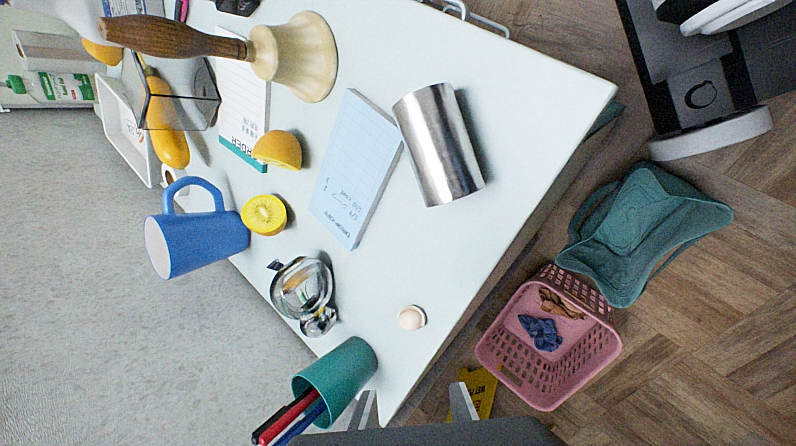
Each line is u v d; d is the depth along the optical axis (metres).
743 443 0.915
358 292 0.379
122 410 0.366
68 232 0.518
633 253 0.895
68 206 0.557
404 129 0.222
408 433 0.113
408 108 0.213
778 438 0.865
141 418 0.366
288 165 0.338
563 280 0.977
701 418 0.958
